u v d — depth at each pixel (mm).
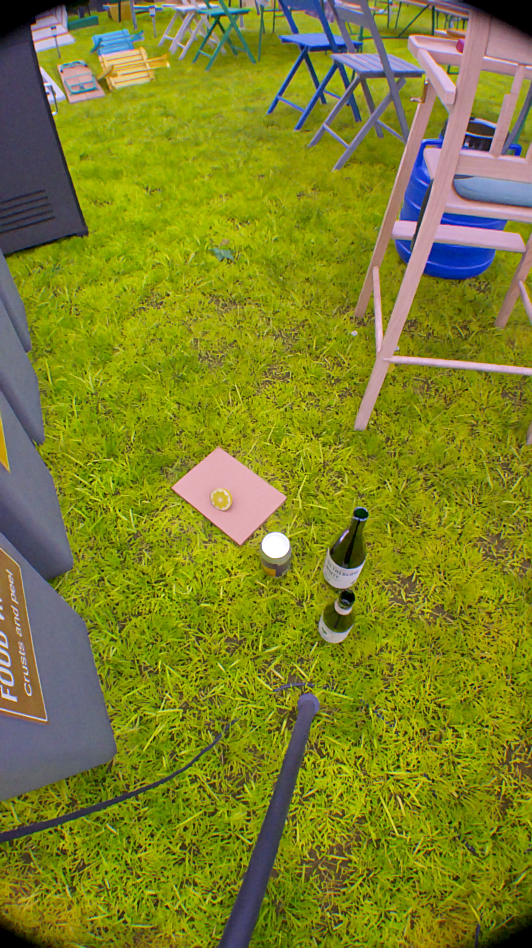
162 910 662
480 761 773
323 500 1092
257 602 940
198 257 1692
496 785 766
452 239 1169
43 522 874
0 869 694
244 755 811
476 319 1447
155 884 695
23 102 1321
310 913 668
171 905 665
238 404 1265
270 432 1193
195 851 725
